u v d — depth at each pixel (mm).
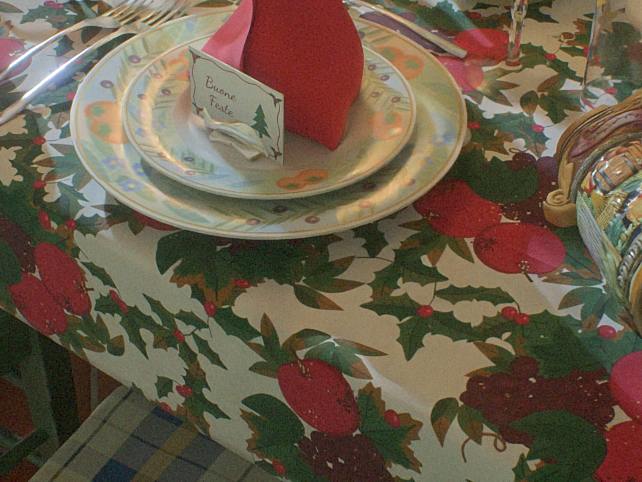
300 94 825
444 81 887
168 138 833
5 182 827
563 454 660
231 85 813
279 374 740
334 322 732
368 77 889
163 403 850
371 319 736
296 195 782
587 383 700
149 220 799
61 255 826
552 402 689
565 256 780
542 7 1006
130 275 784
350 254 779
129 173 808
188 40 929
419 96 880
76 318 861
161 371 828
